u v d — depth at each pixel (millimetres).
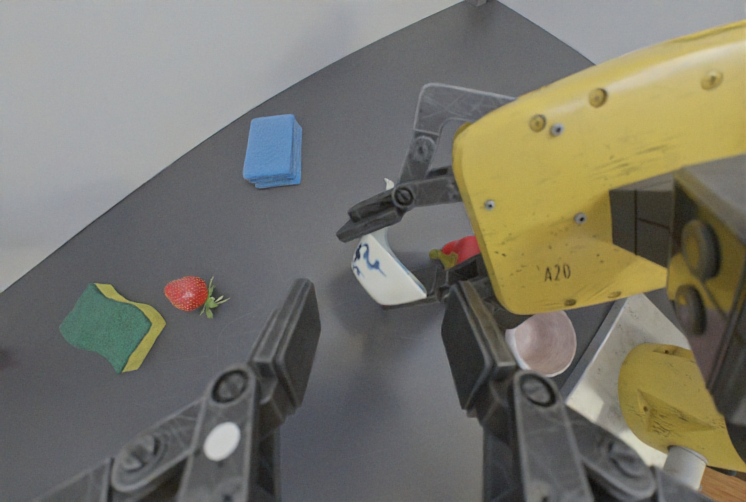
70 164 220
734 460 149
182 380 232
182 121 280
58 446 203
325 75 369
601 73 58
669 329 253
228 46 254
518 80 391
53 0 142
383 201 115
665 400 189
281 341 62
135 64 205
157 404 223
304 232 288
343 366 247
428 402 239
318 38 326
